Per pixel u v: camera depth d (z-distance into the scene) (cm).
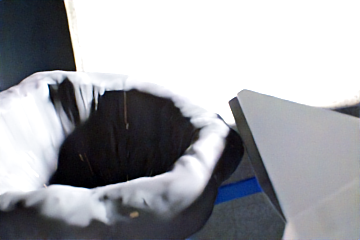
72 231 7.3
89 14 31.9
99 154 10.9
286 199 6.2
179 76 32.6
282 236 127.9
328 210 5.2
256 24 32.8
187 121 9.7
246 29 32.7
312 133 7.2
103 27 32.0
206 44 32.6
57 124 10.5
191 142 8.8
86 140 10.7
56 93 10.5
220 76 32.7
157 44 32.3
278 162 7.0
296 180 6.4
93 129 10.8
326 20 33.1
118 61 32.2
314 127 7.3
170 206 7.5
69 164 10.6
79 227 7.4
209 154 8.3
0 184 9.3
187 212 7.6
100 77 10.7
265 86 33.0
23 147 10.1
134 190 7.6
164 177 7.7
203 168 8.0
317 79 33.2
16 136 10.0
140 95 10.6
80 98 10.6
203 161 8.1
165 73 32.5
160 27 32.3
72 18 32.1
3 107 9.9
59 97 10.5
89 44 32.0
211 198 7.8
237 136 9.0
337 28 33.2
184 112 10.0
